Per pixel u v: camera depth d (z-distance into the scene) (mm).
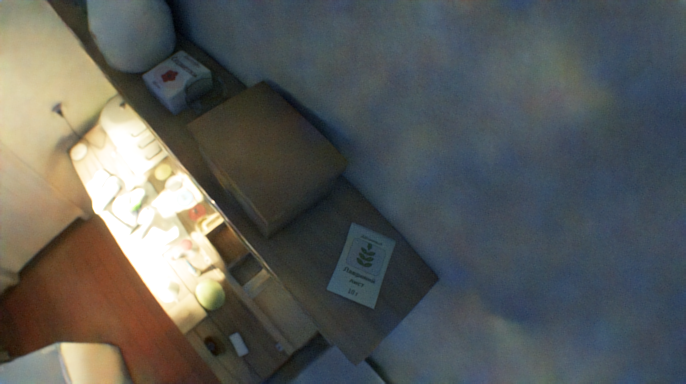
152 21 602
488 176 337
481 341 566
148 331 2296
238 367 1422
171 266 1585
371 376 1387
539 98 215
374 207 624
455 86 297
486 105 278
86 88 1634
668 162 113
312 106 569
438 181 425
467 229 430
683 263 121
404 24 293
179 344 2268
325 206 625
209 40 698
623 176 168
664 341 157
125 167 1749
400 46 321
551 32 162
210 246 1309
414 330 848
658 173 128
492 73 246
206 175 648
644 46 89
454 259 502
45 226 2335
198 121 543
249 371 1416
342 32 378
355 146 546
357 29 354
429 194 461
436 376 916
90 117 1828
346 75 437
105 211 1238
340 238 605
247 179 506
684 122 82
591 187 210
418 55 310
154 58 692
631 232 180
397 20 296
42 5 1035
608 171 183
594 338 278
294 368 1686
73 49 1365
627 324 215
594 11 113
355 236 598
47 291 2384
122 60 656
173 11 726
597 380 291
